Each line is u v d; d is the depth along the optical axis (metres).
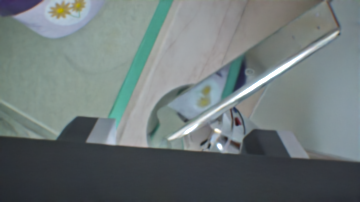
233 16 0.580
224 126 0.373
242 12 0.588
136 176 0.070
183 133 0.371
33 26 0.370
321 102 0.497
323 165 0.076
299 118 0.501
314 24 0.344
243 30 0.583
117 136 0.511
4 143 0.075
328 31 0.338
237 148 0.385
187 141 0.371
